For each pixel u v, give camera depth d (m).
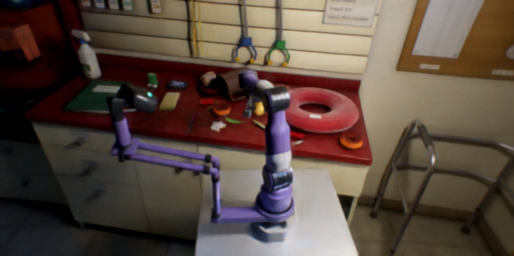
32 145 1.705
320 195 1.119
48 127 1.465
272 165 0.848
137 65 1.821
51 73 1.949
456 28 1.423
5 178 1.901
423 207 2.057
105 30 1.725
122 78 1.717
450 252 1.885
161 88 1.642
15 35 1.550
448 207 2.037
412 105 1.690
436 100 1.652
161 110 1.473
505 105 1.610
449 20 1.410
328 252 0.940
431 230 2.002
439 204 2.036
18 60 1.630
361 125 1.423
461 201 1.992
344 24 1.492
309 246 0.954
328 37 1.541
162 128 1.359
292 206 0.950
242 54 1.665
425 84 1.615
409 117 1.732
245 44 1.581
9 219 1.988
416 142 1.812
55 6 1.697
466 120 1.687
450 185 1.939
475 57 1.487
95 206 1.748
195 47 1.649
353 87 1.671
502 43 1.439
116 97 0.739
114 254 1.801
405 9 1.438
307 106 1.541
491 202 1.946
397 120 1.754
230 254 0.925
